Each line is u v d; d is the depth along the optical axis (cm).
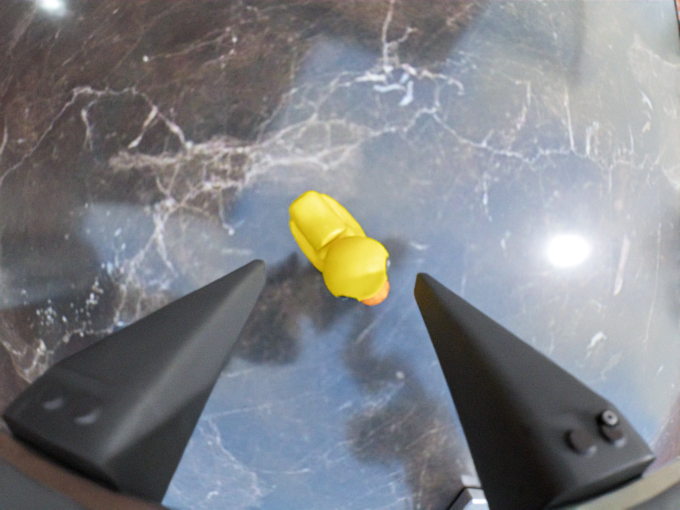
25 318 15.0
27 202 14.7
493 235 15.8
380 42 15.1
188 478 15.9
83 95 14.5
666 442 17.6
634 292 16.4
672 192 16.3
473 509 15.1
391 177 15.5
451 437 16.3
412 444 16.2
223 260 15.4
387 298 15.7
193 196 15.2
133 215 15.1
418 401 16.1
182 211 15.2
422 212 15.6
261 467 16.0
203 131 15.0
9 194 14.6
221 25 14.7
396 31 15.1
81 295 15.2
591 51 15.5
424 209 15.6
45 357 15.2
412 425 16.1
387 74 15.2
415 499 16.5
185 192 15.2
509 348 5.2
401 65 15.2
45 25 13.9
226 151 15.1
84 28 14.2
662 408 17.3
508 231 15.8
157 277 15.3
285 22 14.9
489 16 15.2
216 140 15.1
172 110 14.9
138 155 14.9
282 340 15.7
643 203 16.2
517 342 5.5
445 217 15.7
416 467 16.3
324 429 16.0
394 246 15.6
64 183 14.8
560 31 15.4
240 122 15.1
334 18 14.9
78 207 14.9
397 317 15.8
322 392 15.9
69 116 14.6
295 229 13.1
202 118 15.0
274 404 15.8
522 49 15.4
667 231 16.4
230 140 15.1
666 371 17.0
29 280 14.9
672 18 15.6
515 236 15.8
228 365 15.6
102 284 15.2
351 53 15.1
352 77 15.2
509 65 15.4
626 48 15.6
